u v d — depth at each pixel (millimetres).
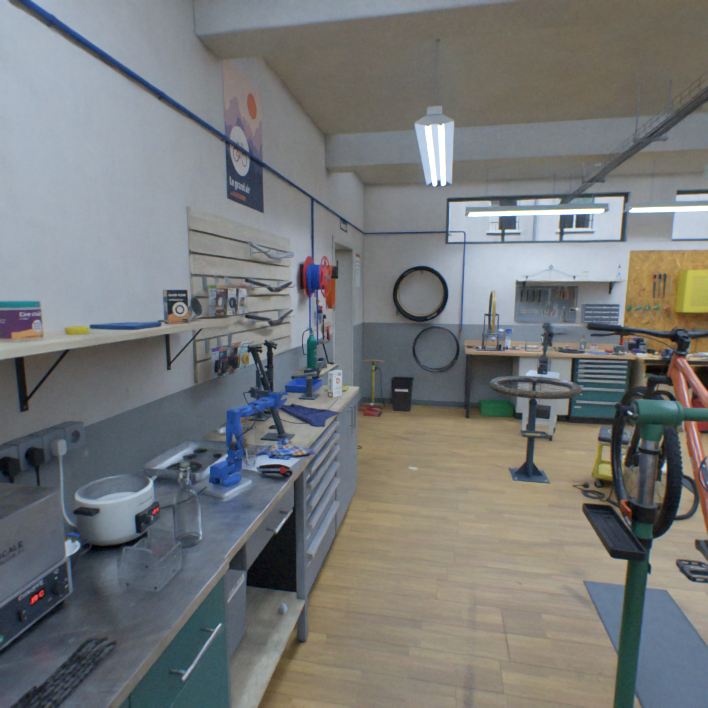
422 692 1875
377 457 4506
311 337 3600
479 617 2307
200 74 2153
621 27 2509
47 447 1326
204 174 2218
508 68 2978
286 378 3467
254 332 2815
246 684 1646
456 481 3949
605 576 2644
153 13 1805
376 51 2774
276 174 3087
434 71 3024
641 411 1441
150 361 1860
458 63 2916
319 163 4138
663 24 2479
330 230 4600
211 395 2357
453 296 6269
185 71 2033
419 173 5665
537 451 4697
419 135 2742
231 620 1738
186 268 2093
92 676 849
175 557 1227
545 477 4023
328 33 2067
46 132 1348
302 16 1987
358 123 3975
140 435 1814
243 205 2647
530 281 6053
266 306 2988
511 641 2150
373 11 1930
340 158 4281
